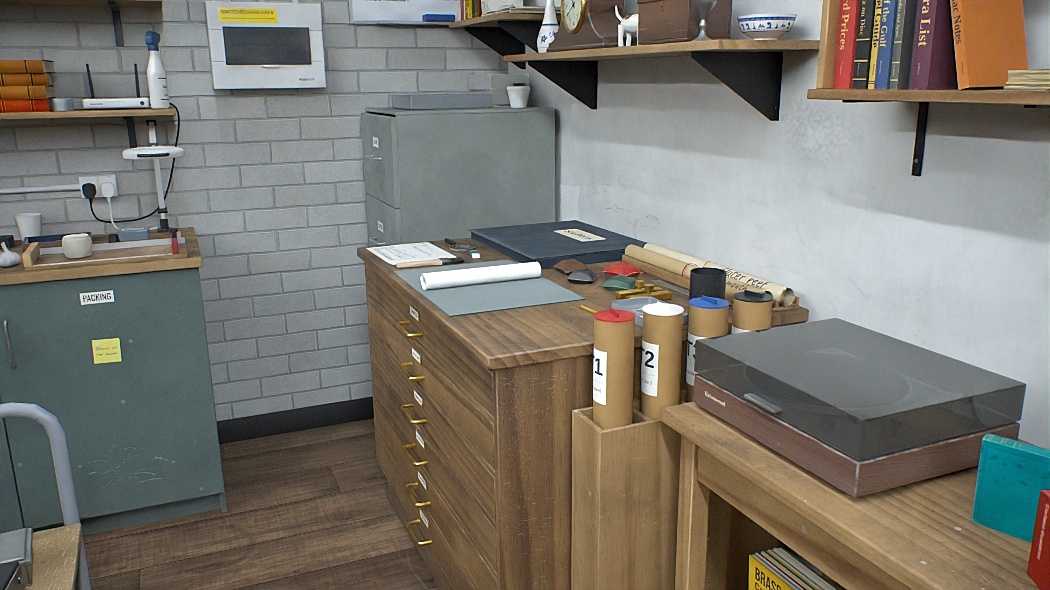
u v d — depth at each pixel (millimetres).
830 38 1522
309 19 3032
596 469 1631
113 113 2676
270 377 3370
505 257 2499
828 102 1826
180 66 2976
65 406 2522
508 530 1732
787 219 1990
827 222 1870
